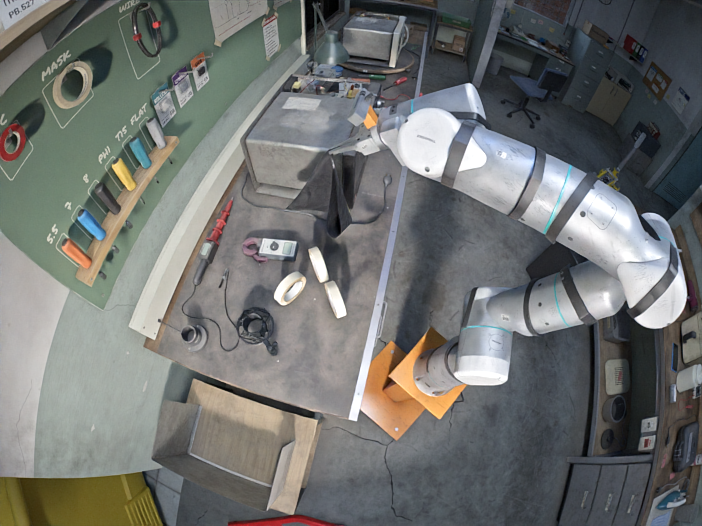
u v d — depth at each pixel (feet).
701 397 2.288
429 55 12.281
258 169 3.385
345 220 2.587
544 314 1.501
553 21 9.182
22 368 1.040
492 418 5.177
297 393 2.664
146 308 2.577
